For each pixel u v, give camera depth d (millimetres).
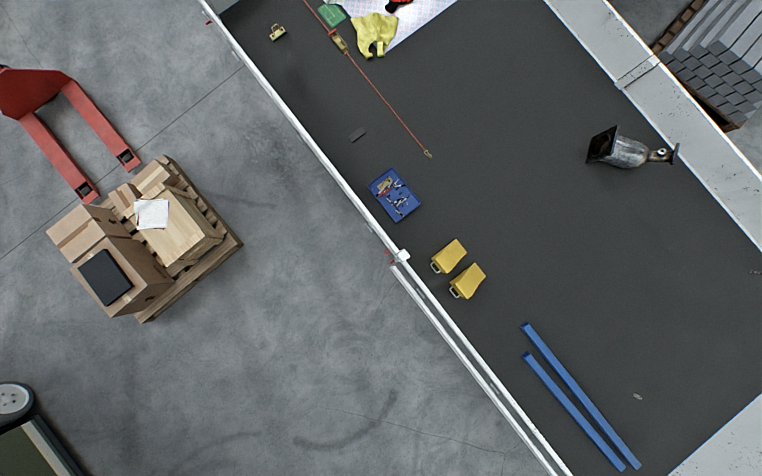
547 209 1955
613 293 1916
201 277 2862
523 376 1875
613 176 1973
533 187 1965
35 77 2734
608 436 1813
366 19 2024
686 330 1900
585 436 1849
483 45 2038
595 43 1983
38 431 2623
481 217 1949
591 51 2038
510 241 1938
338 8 2051
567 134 1993
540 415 1857
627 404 1864
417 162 1975
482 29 2047
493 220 1948
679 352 1889
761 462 1616
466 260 1928
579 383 1873
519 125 1997
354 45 2035
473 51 2035
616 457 1793
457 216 1949
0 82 2596
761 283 1924
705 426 1856
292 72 2018
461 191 1962
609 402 1865
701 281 1924
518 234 1942
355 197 1702
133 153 2886
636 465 1790
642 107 1995
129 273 2399
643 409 1862
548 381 1824
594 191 1965
